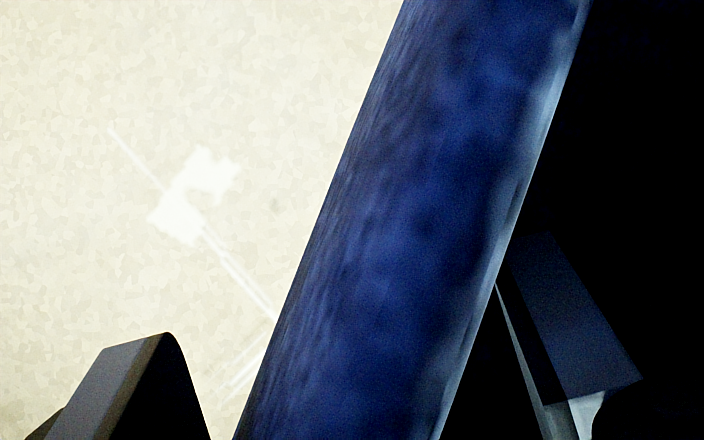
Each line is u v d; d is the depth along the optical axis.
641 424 0.057
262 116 0.381
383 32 0.369
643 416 0.058
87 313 0.396
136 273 0.391
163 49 0.393
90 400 0.088
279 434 0.076
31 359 0.402
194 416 0.102
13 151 0.409
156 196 0.391
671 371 0.062
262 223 0.378
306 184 0.374
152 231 0.390
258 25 0.383
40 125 0.406
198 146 0.387
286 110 0.378
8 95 0.411
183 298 0.385
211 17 0.388
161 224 0.389
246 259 0.379
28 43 0.409
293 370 0.081
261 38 0.382
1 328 0.406
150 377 0.093
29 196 0.406
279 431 0.076
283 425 0.076
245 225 0.380
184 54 0.391
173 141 0.390
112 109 0.398
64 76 0.404
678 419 0.054
